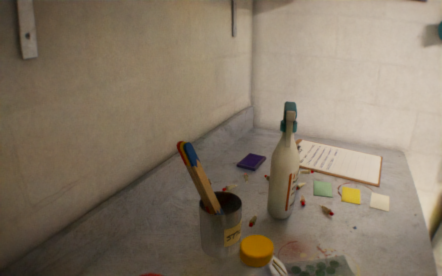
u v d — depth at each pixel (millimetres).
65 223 409
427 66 767
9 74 292
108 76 449
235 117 949
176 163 657
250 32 993
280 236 525
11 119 306
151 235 529
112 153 490
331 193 658
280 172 530
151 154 597
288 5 912
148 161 591
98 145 456
